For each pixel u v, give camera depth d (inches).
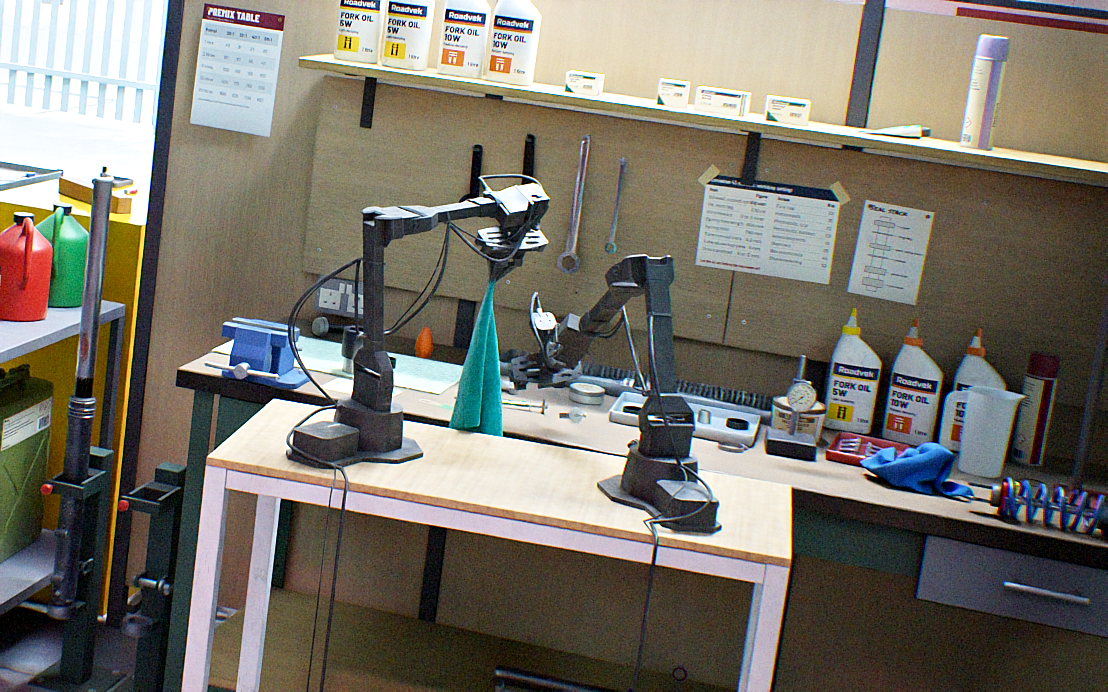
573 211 182.39
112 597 205.30
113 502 206.29
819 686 183.46
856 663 182.10
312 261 192.07
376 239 144.06
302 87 191.70
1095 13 168.29
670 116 171.86
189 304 198.43
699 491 138.91
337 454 142.72
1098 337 170.32
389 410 146.77
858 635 181.71
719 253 179.57
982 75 166.77
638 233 181.71
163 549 184.68
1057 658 176.39
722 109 173.47
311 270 192.23
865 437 168.83
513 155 184.44
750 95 174.36
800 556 182.44
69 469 181.64
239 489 141.26
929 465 156.31
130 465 202.66
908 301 174.90
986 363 169.72
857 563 155.42
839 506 152.81
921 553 152.71
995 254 172.10
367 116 188.20
